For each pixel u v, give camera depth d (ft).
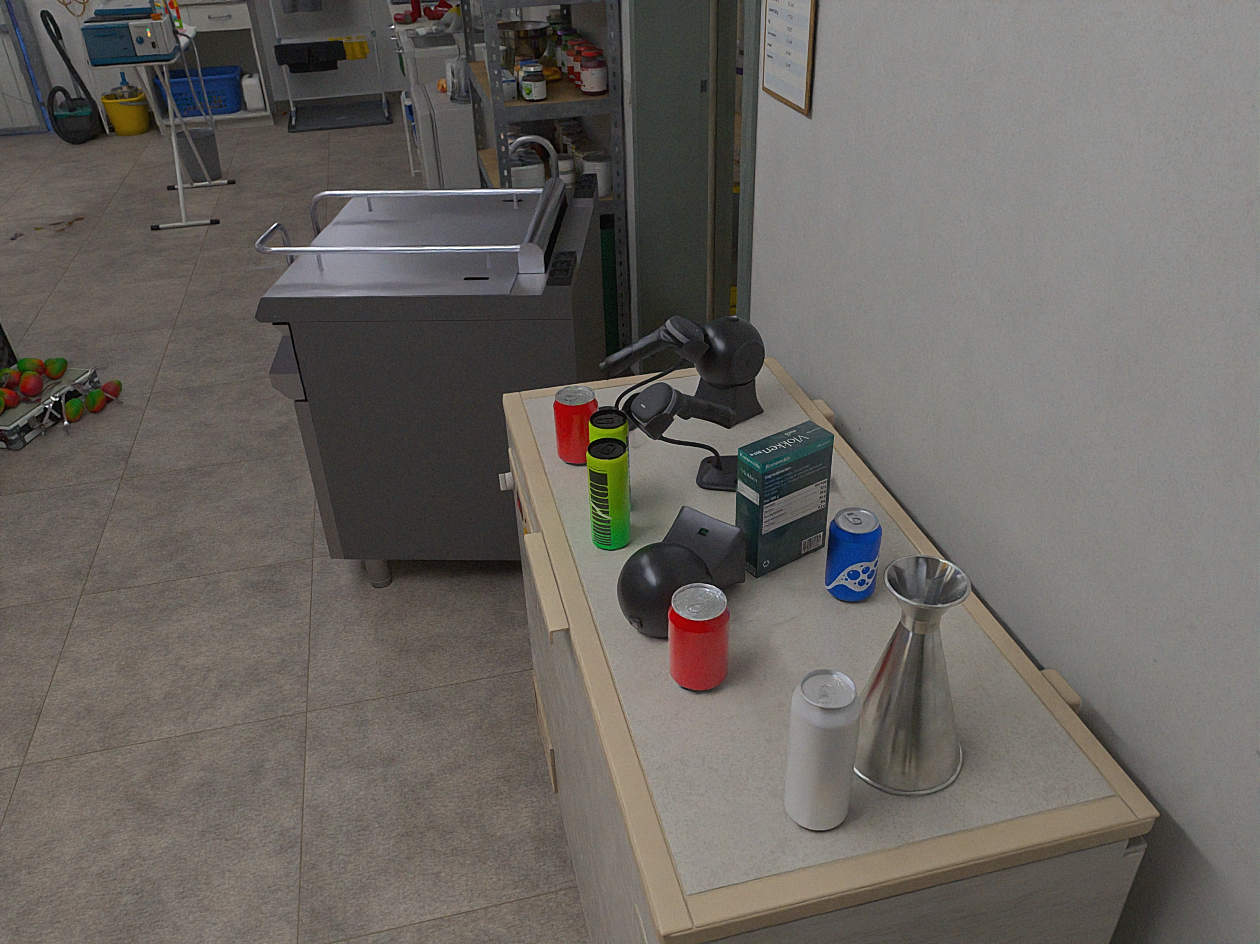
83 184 20.355
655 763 3.626
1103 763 3.556
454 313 7.450
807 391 6.607
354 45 23.304
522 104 10.156
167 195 19.505
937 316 4.815
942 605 3.120
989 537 4.660
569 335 7.498
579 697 4.384
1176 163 3.203
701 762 3.623
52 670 8.237
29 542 9.786
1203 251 3.150
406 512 8.452
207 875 6.541
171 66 24.242
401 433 8.036
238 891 6.433
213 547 9.615
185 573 9.284
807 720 3.102
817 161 5.895
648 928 3.338
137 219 18.291
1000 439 4.443
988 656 4.033
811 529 4.559
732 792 3.506
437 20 17.717
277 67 24.833
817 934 3.260
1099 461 3.801
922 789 3.463
